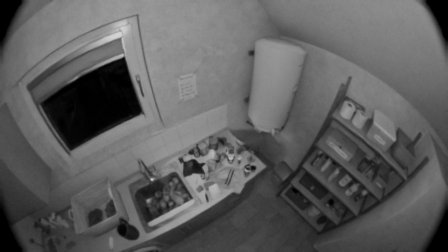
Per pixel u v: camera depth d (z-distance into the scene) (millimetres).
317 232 1446
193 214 1000
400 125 609
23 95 270
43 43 249
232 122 1701
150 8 596
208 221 1482
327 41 893
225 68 1206
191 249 1406
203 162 1366
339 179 1182
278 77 1070
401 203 372
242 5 911
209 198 1107
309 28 910
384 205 580
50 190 568
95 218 783
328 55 1030
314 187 1388
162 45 789
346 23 558
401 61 357
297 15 852
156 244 1059
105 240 695
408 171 463
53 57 385
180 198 1299
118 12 496
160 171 1269
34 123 399
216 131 1597
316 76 1237
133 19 638
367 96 853
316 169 1304
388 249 332
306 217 1566
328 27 732
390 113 685
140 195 1152
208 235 1565
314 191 1405
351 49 736
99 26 471
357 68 843
